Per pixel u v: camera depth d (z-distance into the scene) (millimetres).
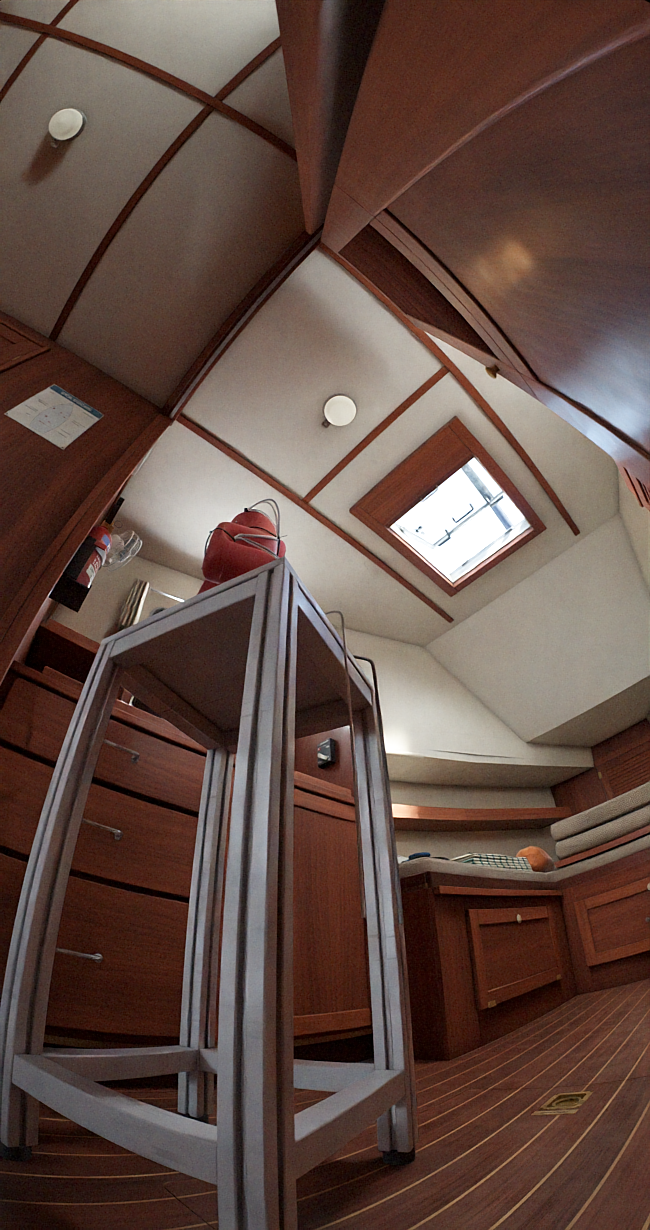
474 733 2306
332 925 968
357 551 2005
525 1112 344
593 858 1521
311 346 1321
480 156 129
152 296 1139
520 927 1188
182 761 956
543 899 1419
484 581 2148
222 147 772
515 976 1026
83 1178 170
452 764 2223
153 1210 148
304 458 1654
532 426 1525
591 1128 242
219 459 1641
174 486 1718
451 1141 305
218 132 729
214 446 1591
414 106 111
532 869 1773
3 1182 116
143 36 397
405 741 2141
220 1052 208
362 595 2210
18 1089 220
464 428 1524
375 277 905
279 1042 220
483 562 2047
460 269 344
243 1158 151
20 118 526
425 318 880
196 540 1931
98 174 774
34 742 729
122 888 709
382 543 1973
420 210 267
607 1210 95
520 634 2230
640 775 2162
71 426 1051
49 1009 466
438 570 2092
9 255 913
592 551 1928
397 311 1218
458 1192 186
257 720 405
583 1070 440
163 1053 398
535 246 182
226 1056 204
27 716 744
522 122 84
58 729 781
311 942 899
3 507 769
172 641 597
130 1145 164
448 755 2184
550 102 63
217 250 1045
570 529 1896
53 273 1008
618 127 55
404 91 101
